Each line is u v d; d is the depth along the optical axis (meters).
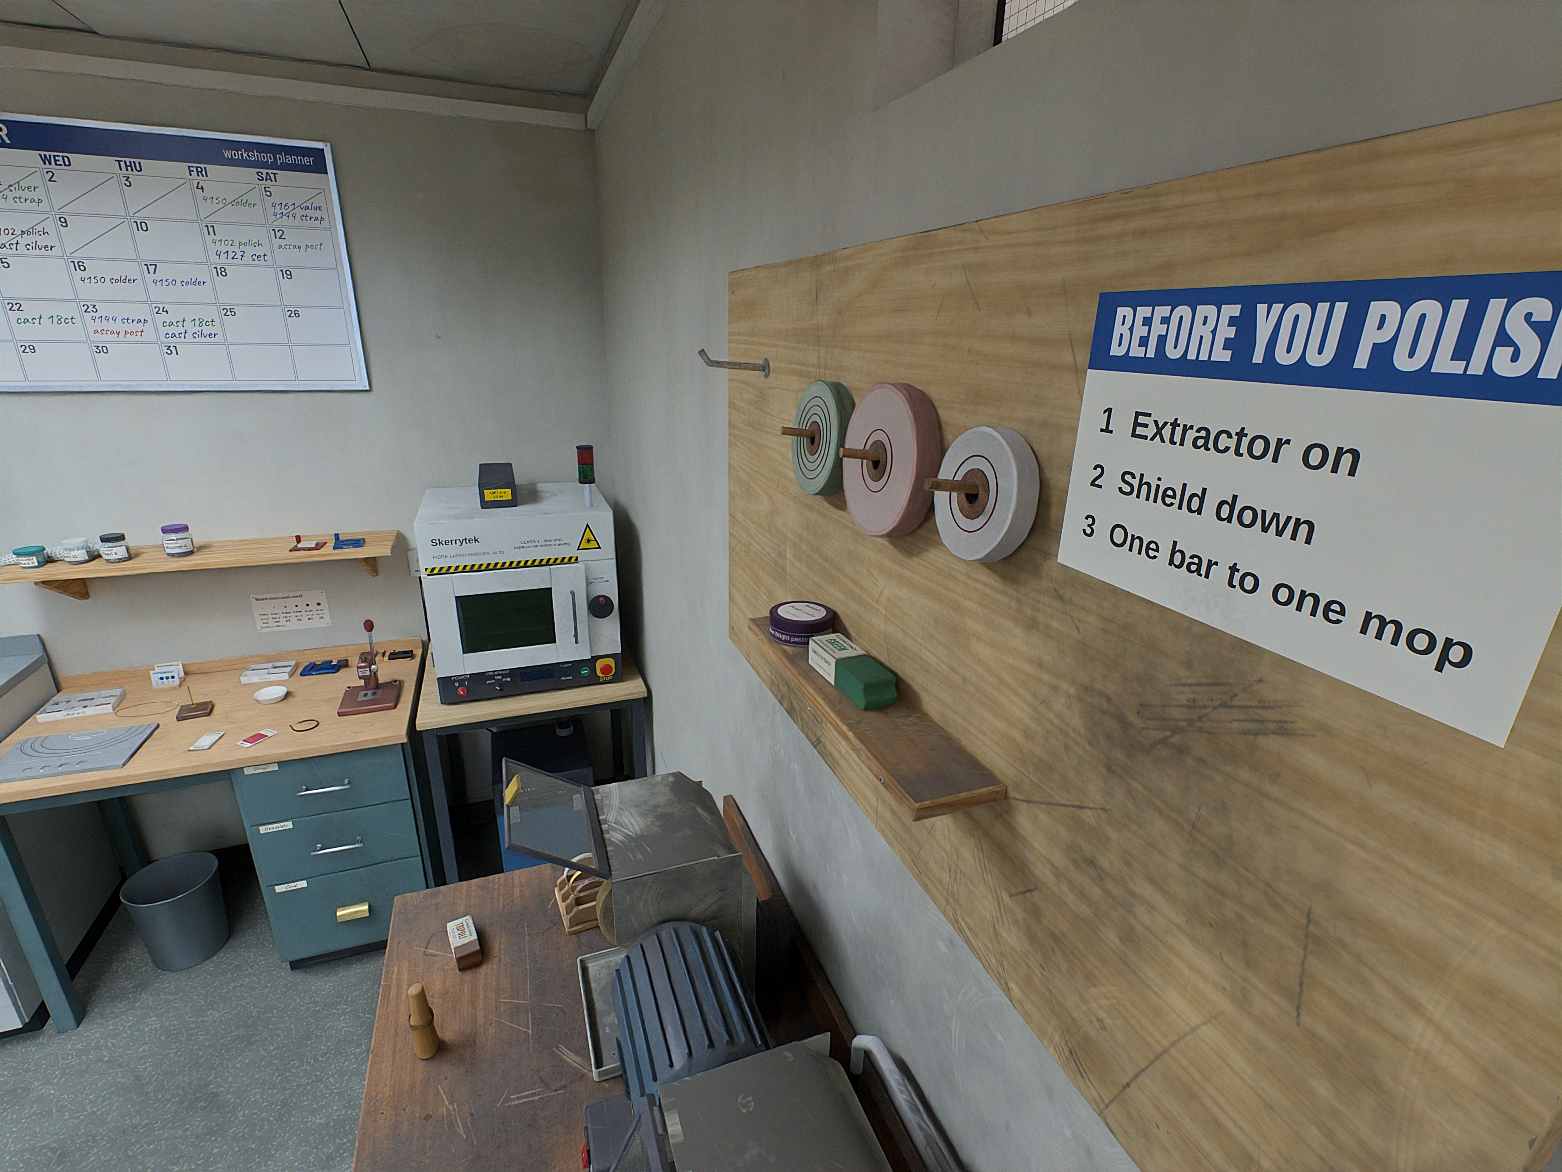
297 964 2.197
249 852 2.575
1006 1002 0.646
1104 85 0.450
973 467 0.541
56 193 1.866
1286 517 0.349
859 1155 0.603
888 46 0.695
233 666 2.347
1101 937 0.495
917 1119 0.758
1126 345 0.426
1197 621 0.401
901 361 0.663
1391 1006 0.327
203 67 1.896
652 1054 0.737
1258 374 0.355
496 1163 0.876
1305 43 0.340
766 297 0.962
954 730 0.641
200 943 2.195
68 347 1.971
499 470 2.239
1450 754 0.296
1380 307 0.303
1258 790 0.377
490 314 2.313
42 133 1.822
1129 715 0.453
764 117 0.964
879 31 0.688
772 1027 1.057
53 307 1.935
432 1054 0.999
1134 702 0.448
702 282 1.312
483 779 2.815
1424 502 0.296
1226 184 0.361
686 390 1.499
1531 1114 0.283
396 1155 0.881
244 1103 1.822
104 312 1.974
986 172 0.561
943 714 0.656
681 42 1.286
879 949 0.887
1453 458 0.285
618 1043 0.825
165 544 2.059
